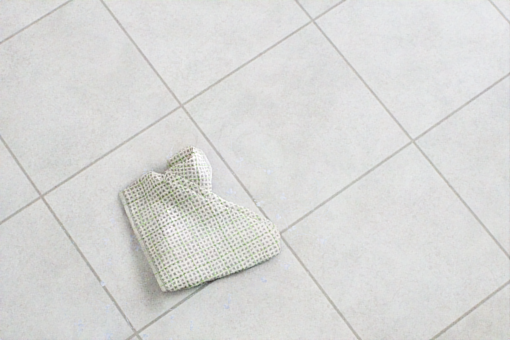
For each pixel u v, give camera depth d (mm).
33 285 1278
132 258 1291
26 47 1386
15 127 1348
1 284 1278
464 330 1265
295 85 1372
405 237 1304
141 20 1402
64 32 1394
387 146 1345
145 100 1362
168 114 1356
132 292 1276
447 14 1410
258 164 1333
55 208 1311
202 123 1353
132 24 1400
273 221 1309
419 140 1348
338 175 1331
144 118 1354
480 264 1293
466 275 1288
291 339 1259
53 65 1378
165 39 1393
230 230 1282
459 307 1275
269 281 1283
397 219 1312
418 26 1404
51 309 1268
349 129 1352
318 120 1356
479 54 1391
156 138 1345
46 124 1349
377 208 1316
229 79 1374
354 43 1394
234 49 1389
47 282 1279
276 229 1284
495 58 1389
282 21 1404
